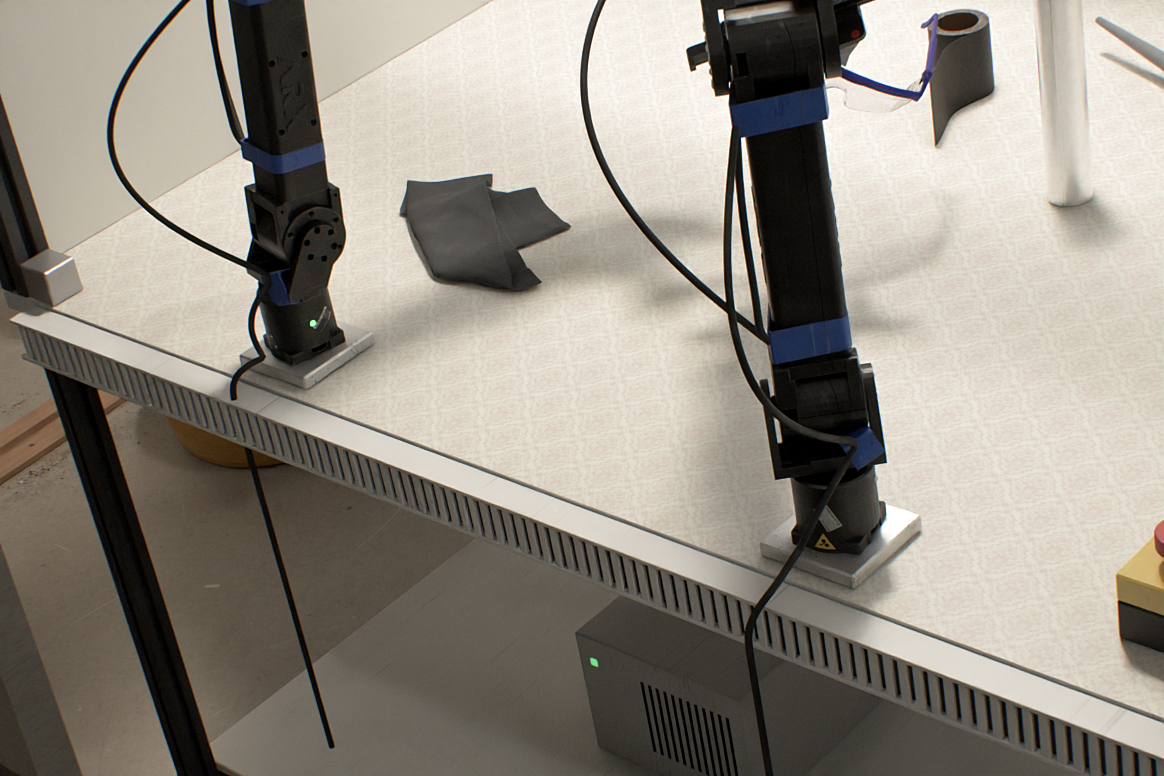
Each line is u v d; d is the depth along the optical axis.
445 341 2.144
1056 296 2.045
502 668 2.740
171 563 3.433
